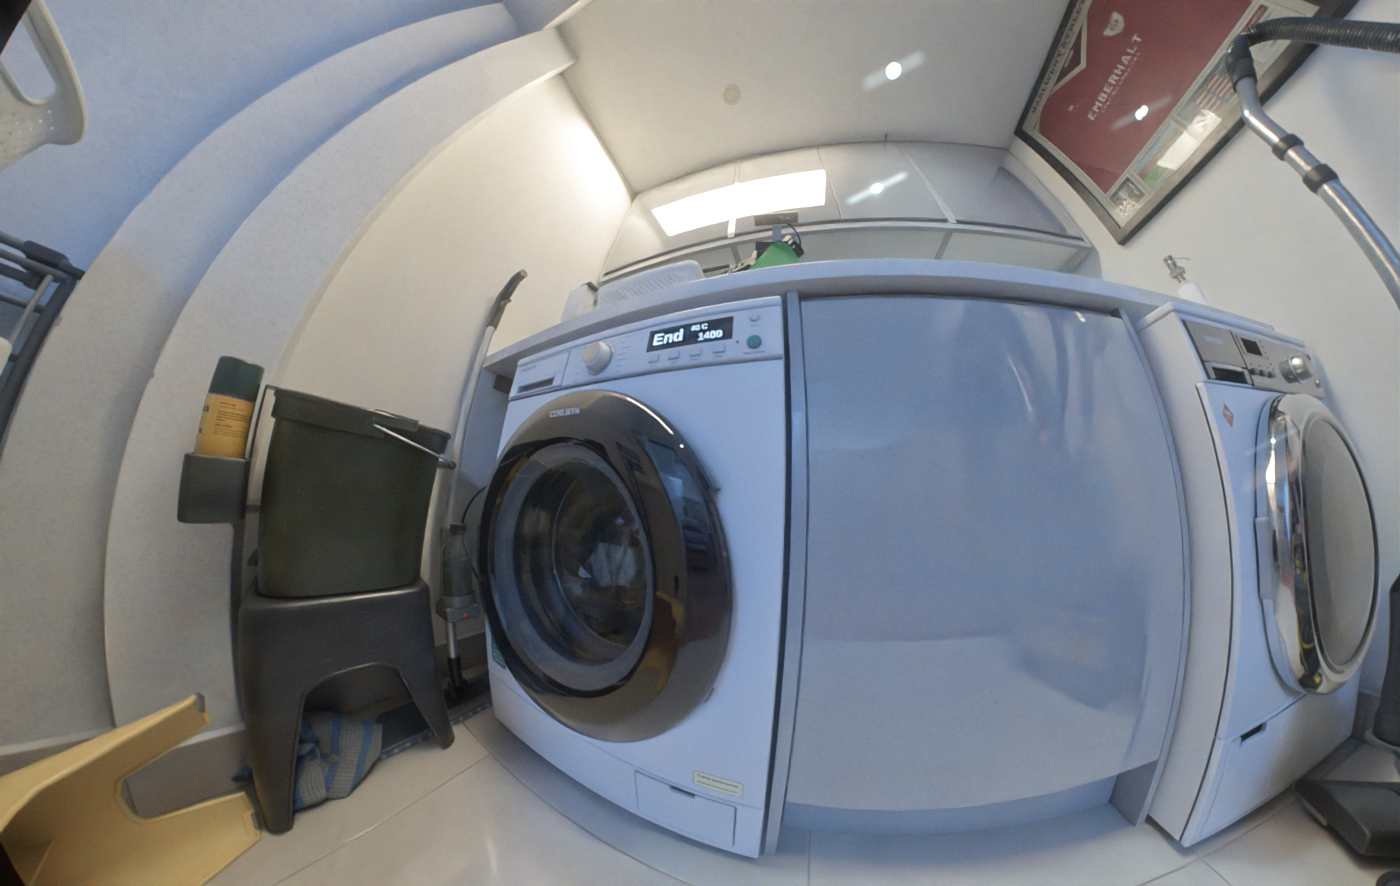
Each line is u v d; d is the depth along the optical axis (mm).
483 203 434
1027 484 209
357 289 227
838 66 496
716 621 212
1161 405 150
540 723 274
